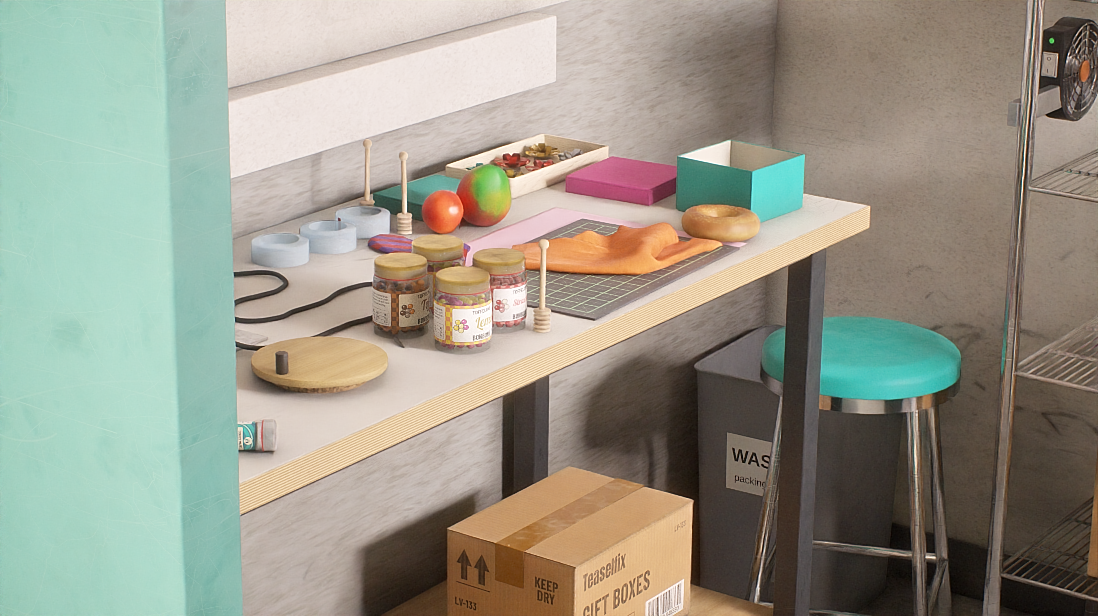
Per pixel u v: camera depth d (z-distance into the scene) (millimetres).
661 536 3528
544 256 2854
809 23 4260
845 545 3984
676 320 4209
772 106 4341
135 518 1053
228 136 1016
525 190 3448
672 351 4217
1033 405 4188
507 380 2768
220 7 997
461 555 3469
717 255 3172
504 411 3832
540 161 3536
